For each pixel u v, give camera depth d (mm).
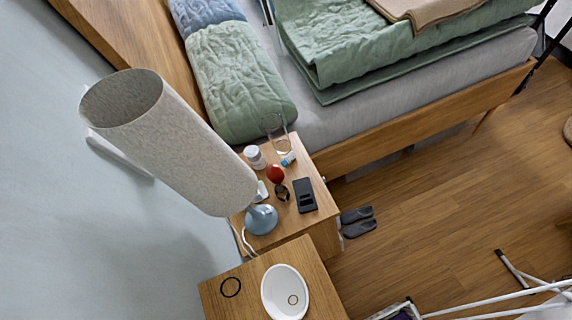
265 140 680
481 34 754
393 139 892
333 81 639
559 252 1003
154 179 320
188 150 230
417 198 1138
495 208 1095
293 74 775
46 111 208
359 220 1113
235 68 601
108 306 179
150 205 285
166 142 210
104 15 350
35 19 248
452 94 830
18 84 195
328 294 284
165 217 303
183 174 245
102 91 210
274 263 302
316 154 767
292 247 309
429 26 608
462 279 985
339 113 709
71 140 219
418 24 594
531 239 1031
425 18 591
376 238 1075
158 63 488
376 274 1014
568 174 1139
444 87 801
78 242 180
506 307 935
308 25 715
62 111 225
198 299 288
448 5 600
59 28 279
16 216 150
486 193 1127
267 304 267
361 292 990
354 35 670
